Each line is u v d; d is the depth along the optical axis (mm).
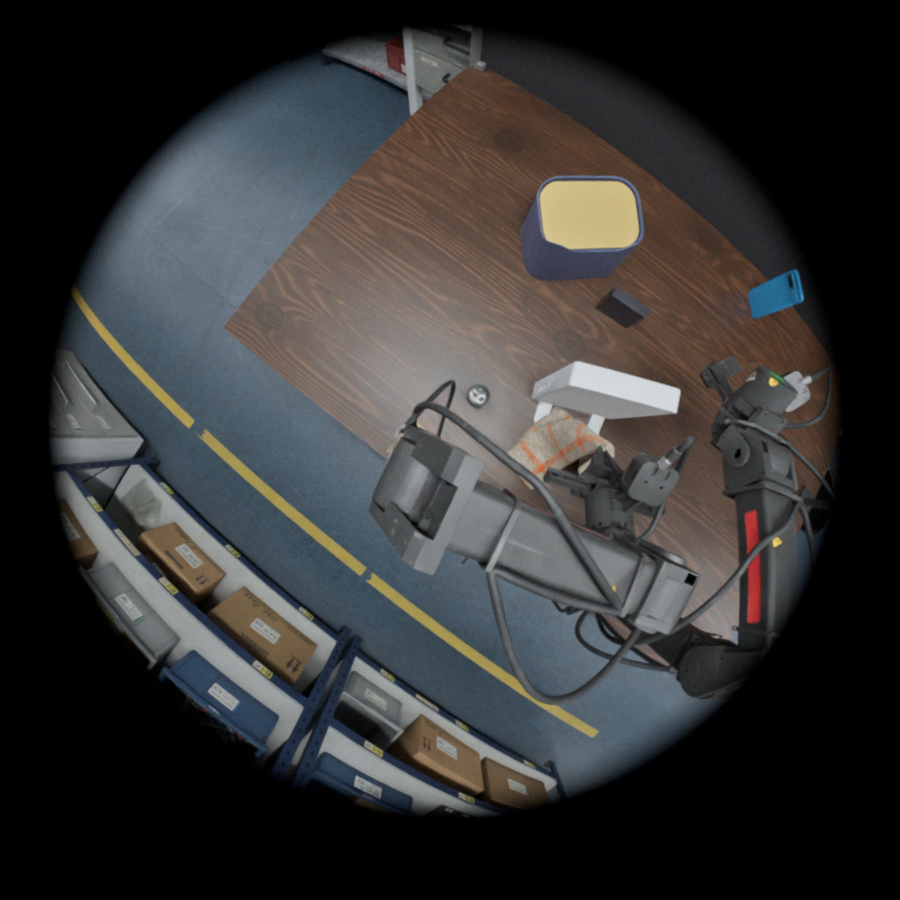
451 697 1557
